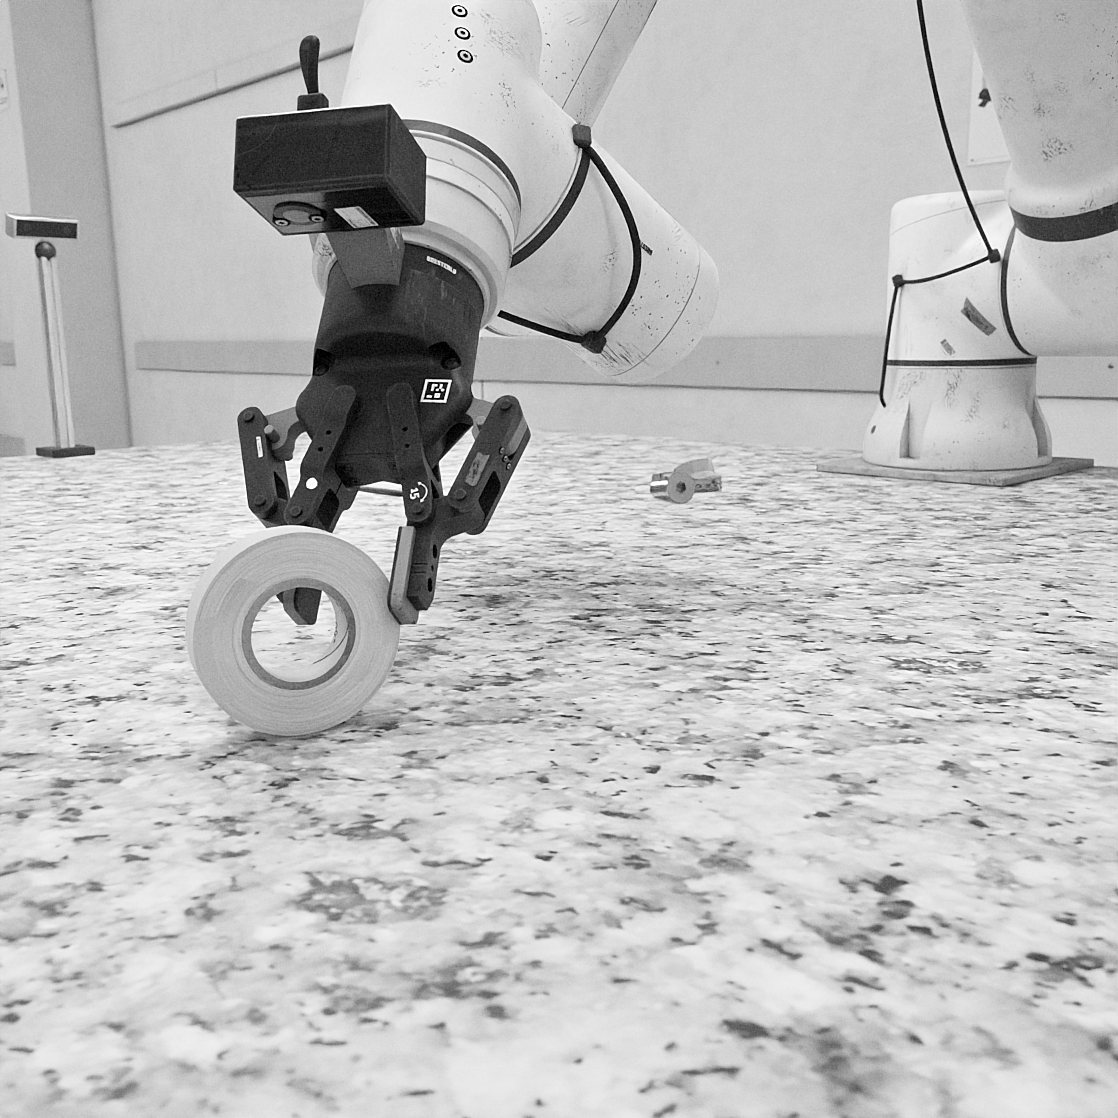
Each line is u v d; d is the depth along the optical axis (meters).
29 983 0.309
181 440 6.659
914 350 1.269
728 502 1.124
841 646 0.615
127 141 6.622
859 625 0.657
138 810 0.419
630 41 0.848
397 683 0.564
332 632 0.663
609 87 0.845
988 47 1.011
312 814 0.412
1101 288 1.106
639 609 0.703
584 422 4.204
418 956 0.318
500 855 0.377
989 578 0.771
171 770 0.457
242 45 5.567
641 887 0.354
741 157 3.540
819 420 3.464
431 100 0.569
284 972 0.311
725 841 0.385
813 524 0.991
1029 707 0.513
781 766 0.449
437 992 0.300
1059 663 0.578
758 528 0.977
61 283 6.785
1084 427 2.897
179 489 1.291
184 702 0.541
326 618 0.695
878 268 3.252
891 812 0.406
